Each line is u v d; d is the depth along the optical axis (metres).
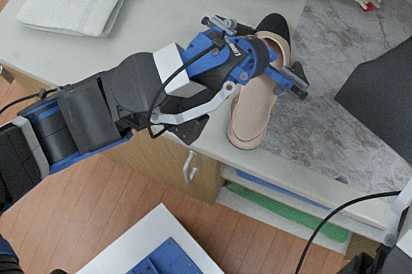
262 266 1.277
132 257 0.850
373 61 0.559
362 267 0.289
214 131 0.539
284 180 0.513
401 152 0.518
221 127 0.541
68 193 1.378
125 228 1.333
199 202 1.360
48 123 0.378
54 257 1.296
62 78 0.574
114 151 1.076
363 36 0.588
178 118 0.357
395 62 0.566
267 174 0.517
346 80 0.559
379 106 0.544
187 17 0.605
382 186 0.504
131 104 0.351
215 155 0.532
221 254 1.296
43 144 0.379
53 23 0.577
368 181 0.507
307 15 0.602
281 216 1.220
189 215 1.345
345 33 0.589
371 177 0.509
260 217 1.221
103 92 0.375
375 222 0.490
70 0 0.587
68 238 1.321
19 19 0.584
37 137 0.377
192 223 1.335
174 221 0.877
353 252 1.096
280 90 0.465
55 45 0.596
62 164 0.386
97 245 1.312
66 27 0.573
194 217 1.342
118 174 1.400
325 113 0.543
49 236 1.323
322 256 1.280
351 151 0.523
